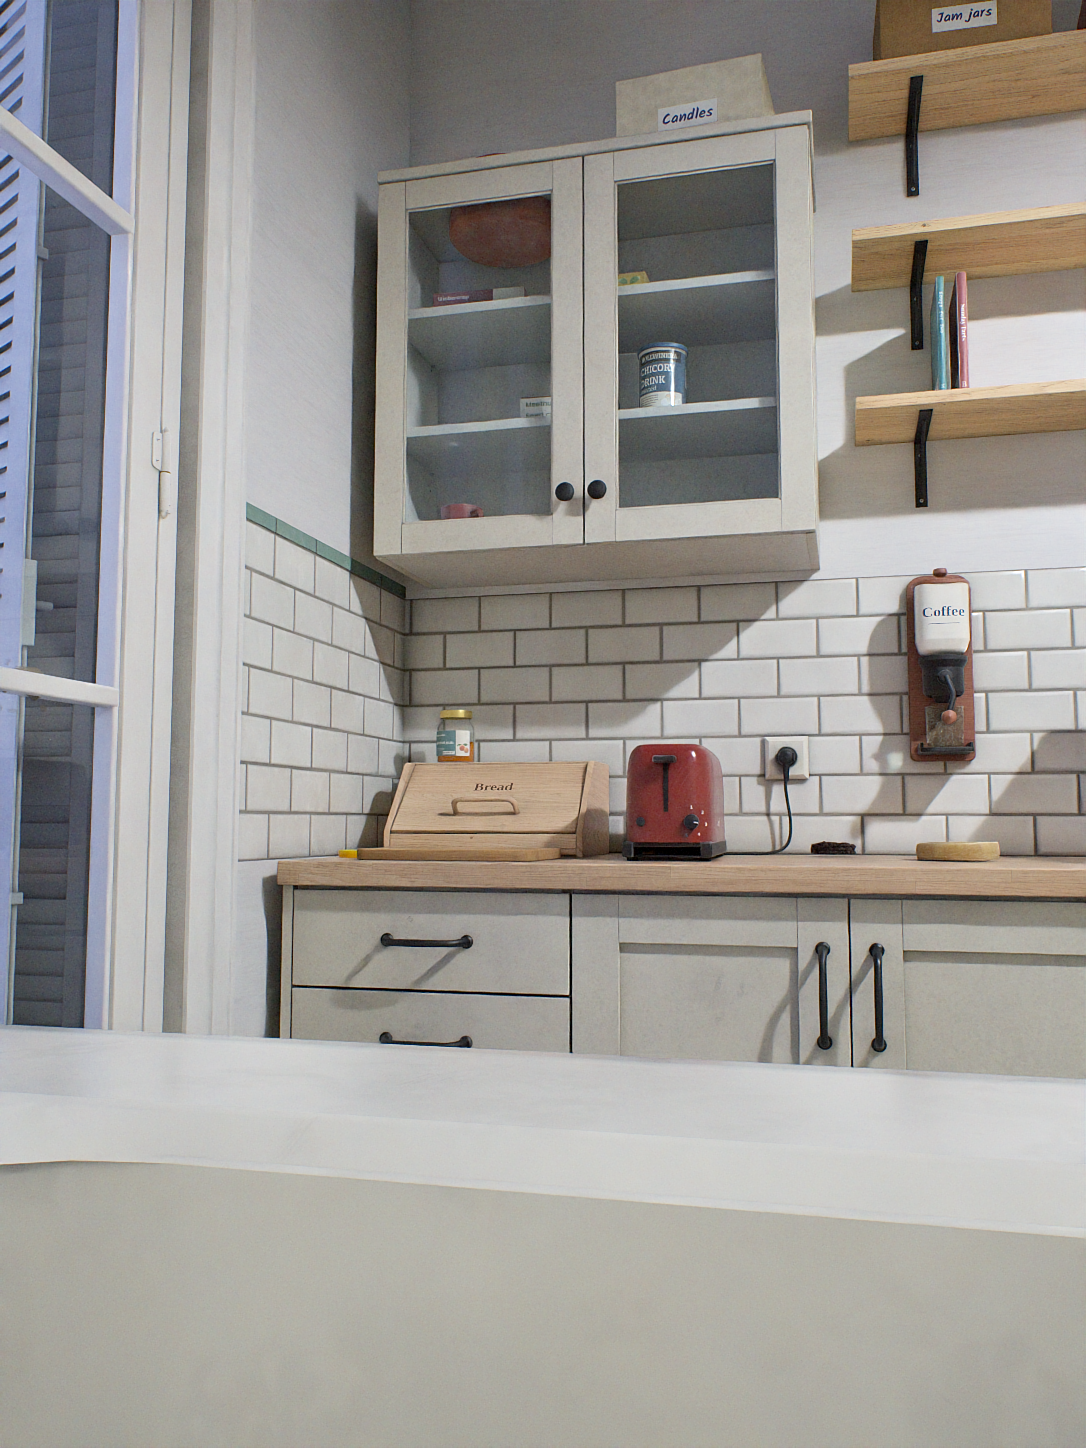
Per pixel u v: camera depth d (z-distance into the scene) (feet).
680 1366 0.634
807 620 7.531
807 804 7.431
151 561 5.411
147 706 5.356
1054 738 7.104
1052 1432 0.587
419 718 8.125
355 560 7.399
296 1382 0.684
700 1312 0.635
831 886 5.401
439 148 8.463
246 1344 0.695
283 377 6.510
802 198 6.708
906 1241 0.616
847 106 7.752
